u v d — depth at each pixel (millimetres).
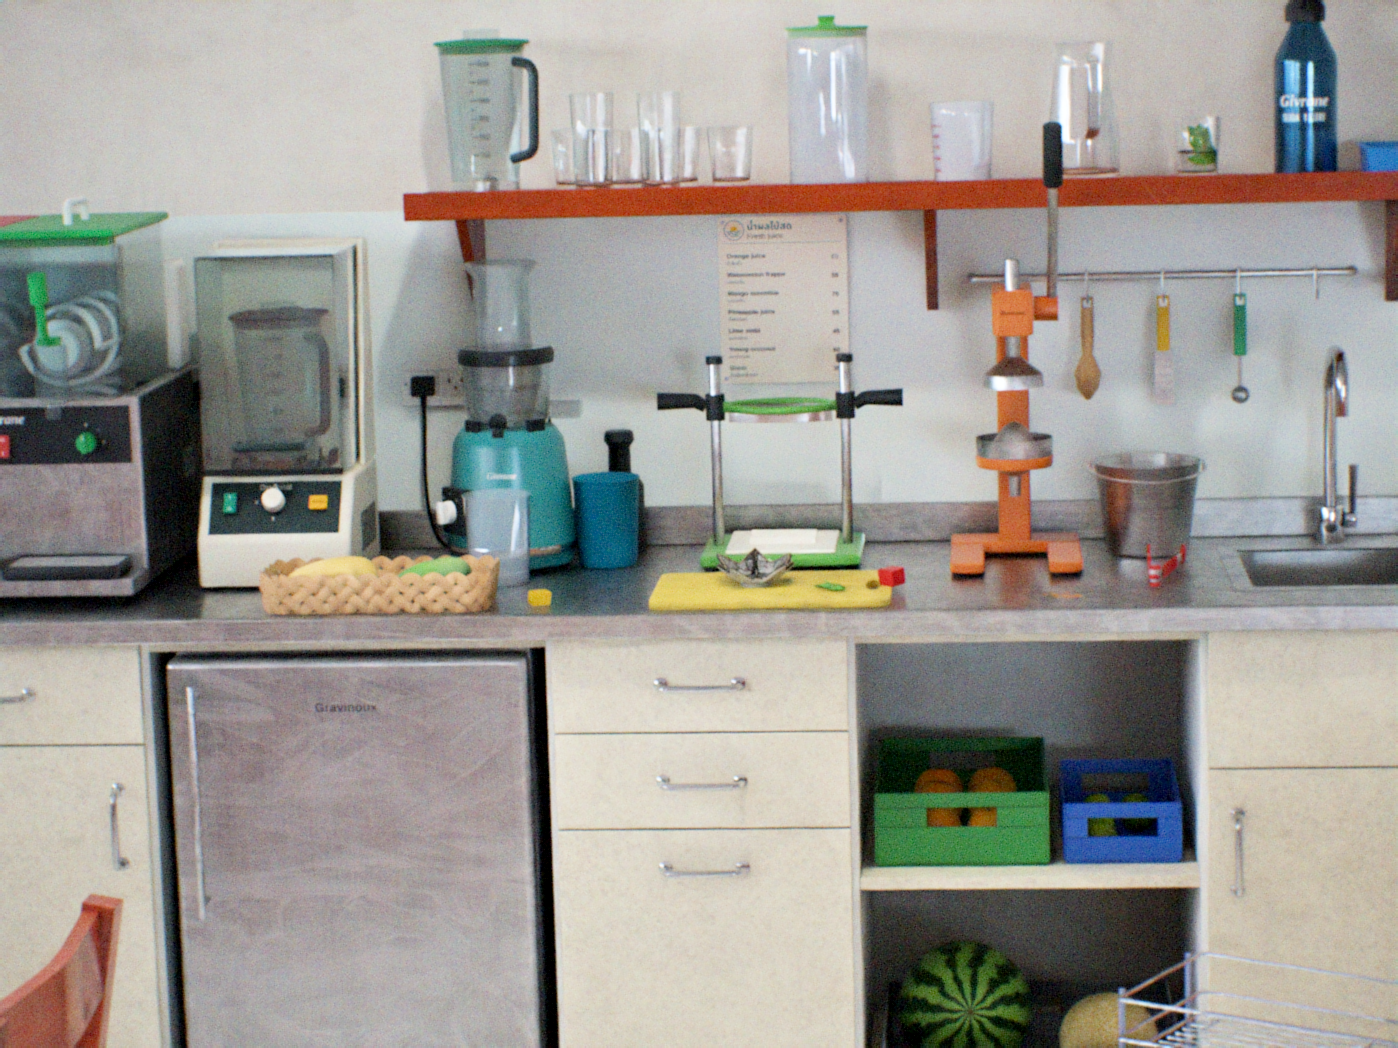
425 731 4936
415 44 5353
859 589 4941
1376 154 5085
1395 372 5315
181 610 4986
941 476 5395
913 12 5287
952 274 5343
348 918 4989
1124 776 5441
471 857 4961
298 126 5388
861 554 5196
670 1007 4972
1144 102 5281
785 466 5411
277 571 5038
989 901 5490
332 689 4937
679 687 4856
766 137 5334
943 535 5395
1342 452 5341
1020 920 5492
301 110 5383
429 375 5423
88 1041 3274
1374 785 4842
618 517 5211
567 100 5349
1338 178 5045
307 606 4921
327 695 4939
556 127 5357
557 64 5341
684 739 4908
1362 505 5337
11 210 5444
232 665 4944
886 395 5206
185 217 5422
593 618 4862
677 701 4900
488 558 5026
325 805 4965
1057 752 5444
